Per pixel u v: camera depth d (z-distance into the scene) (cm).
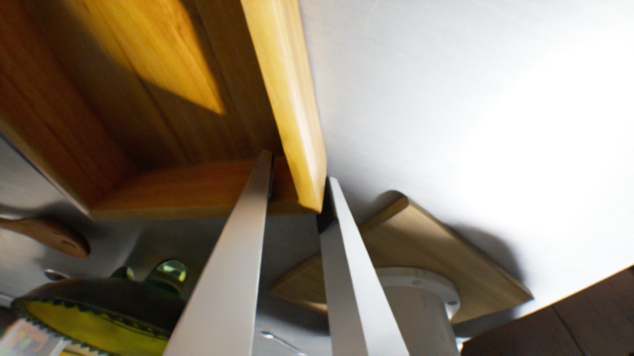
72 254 24.9
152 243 24.4
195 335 5.0
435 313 18.5
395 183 15.9
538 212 16.1
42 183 20.3
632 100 10.9
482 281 20.1
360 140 14.2
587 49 9.9
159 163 15.7
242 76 11.5
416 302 18.8
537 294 22.7
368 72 11.7
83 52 11.5
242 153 14.4
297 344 40.1
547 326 114.4
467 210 16.7
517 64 10.7
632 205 14.8
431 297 19.6
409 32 10.5
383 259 19.5
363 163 15.2
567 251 18.3
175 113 13.1
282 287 24.6
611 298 94.6
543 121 12.2
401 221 16.4
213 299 5.8
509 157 13.7
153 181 14.6
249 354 5.3
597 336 94.8
